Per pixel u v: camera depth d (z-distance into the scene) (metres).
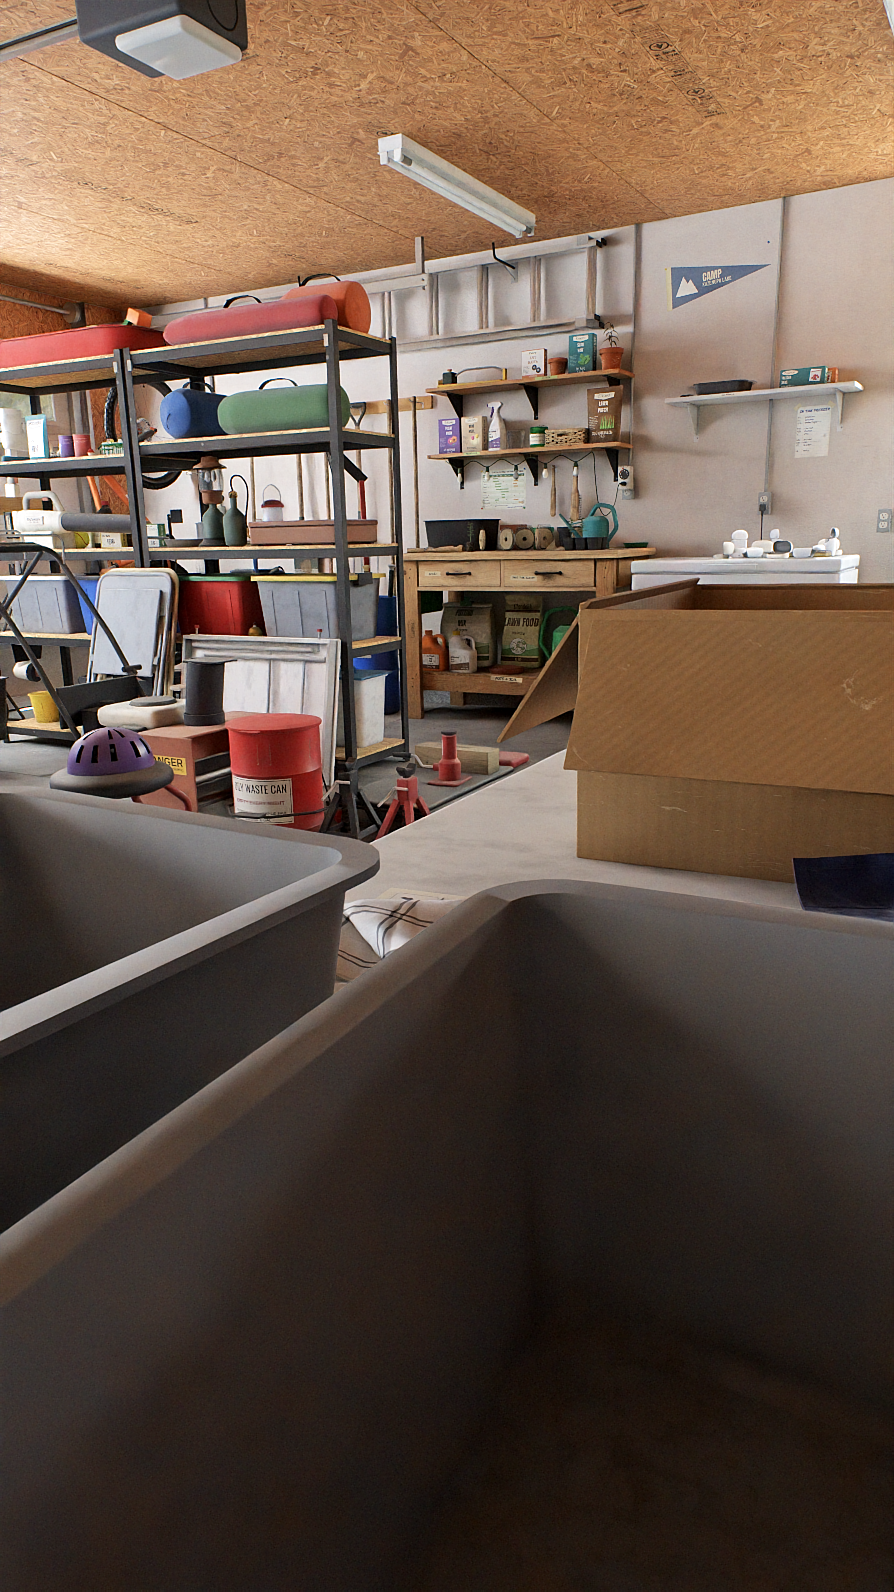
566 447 5.327
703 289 5.067
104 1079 0.276
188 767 3.586
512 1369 0.305
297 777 3.373
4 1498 0.152
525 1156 0.316
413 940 0.281
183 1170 0.184
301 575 4.505
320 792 3.481
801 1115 0.292
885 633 0.671
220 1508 0.192
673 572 4.817
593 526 5.252
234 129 3.863
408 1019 0.255
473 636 5.799
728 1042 0.299
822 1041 0.287
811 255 4.815
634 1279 0.321
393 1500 0.246
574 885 0.322
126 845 0.425
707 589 1.065
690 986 0.302
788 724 0.677
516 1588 0.250
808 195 4.769
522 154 4.173
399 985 0.253
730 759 0.684
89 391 6.657
